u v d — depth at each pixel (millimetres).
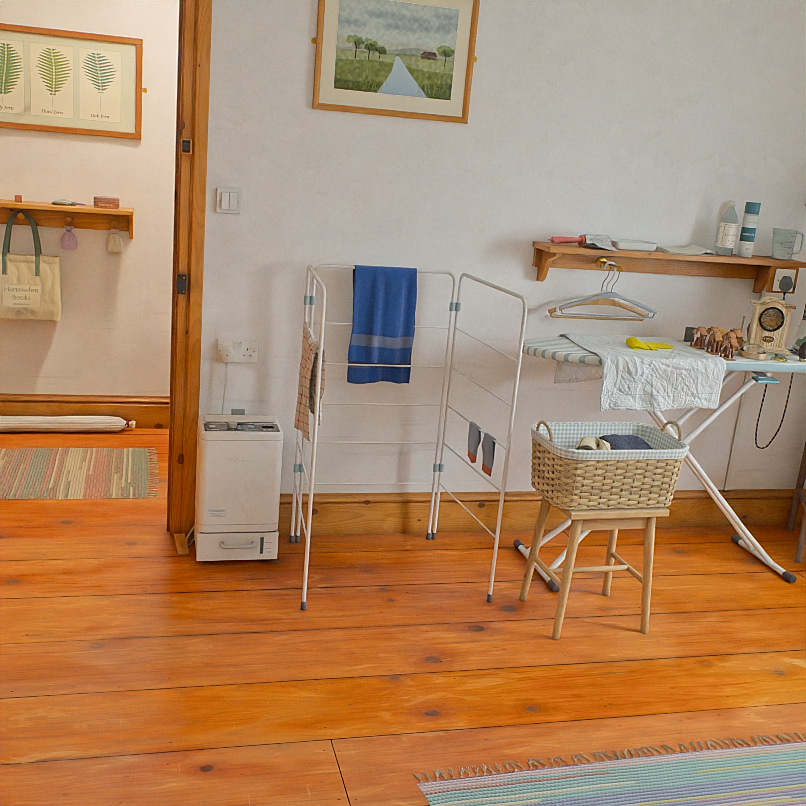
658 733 2627
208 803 2200
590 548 3829
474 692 2745
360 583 3350
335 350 3553
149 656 2778
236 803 2208
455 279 3496
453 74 3370
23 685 2584
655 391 3282
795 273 3743
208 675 2709
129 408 4756
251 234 3359
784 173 3808
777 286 3739
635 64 3531
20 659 2704
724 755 2547
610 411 3915
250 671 2748
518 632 3109
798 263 3743
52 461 4228
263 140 3280
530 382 3789
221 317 3414
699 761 2512
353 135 3351
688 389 3305
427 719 2596
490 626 3132
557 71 3466
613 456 2941
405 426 3709
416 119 3389
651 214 3715
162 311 4685
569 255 3658
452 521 3852
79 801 2169
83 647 2793
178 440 3490
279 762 2364
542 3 3385
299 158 3327
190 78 3158
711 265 3821
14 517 3631
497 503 3881
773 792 2413
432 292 3584
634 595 3450
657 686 2863
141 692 2600
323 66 3255
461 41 3346
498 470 3863
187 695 2606
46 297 4428
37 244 4381
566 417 3873
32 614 2950
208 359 3445
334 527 3730
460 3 3309
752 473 4178
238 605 3120
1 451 4294
